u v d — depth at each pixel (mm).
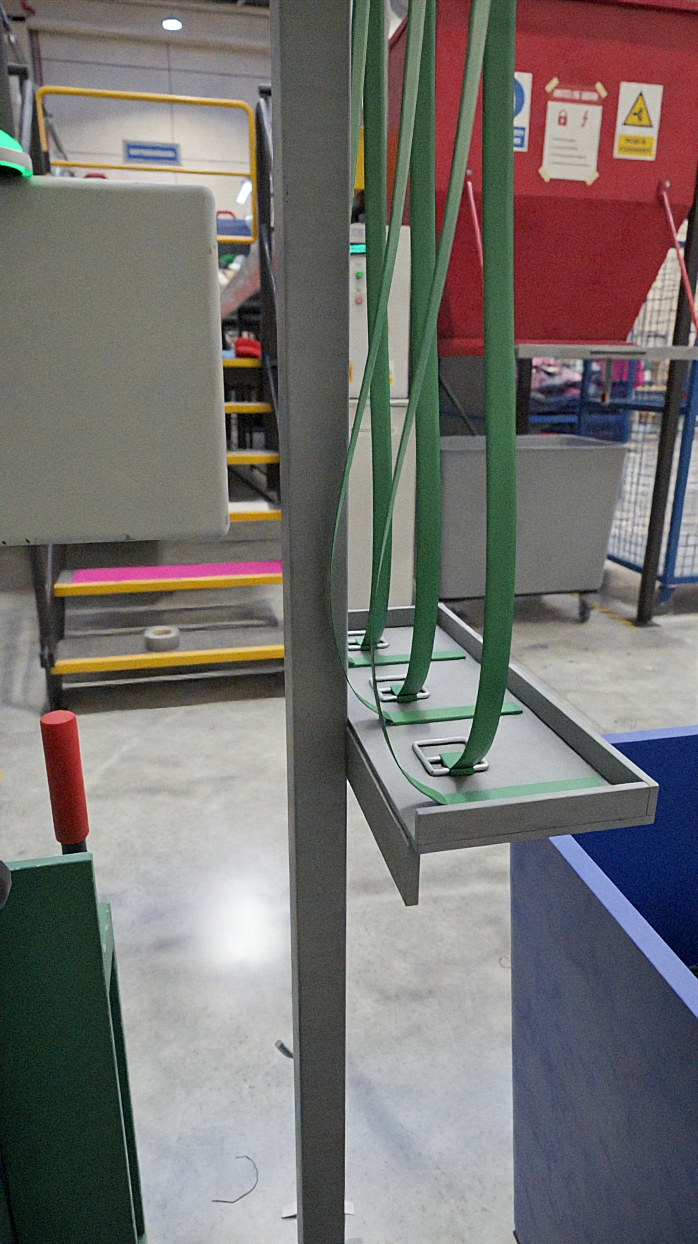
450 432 6437
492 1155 1151
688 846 856
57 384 355
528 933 742
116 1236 712
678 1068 512
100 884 1753
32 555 2417
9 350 346
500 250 379
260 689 2828
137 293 350
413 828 421
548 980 708
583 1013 644
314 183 442
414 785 426
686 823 847
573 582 3524
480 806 408
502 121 369
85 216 337
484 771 482
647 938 523
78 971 616
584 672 3002
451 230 337
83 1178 682
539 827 420
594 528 3447
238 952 1550
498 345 384
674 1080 519
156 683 2878
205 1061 1305
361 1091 1252
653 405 3614
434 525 508
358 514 2864
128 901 1697
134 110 20036
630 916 544
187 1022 1383
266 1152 1154
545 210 2911
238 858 1848
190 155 20623
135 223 342
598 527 3450
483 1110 1221
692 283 3115
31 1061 632
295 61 422
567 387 5674
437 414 498
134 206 340
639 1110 571
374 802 484
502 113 369
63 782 670
